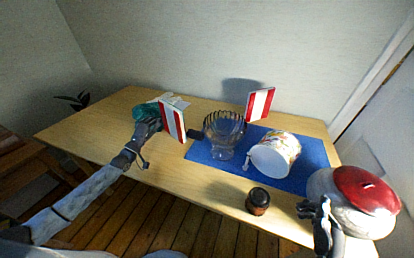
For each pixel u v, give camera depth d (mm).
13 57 983
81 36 1229
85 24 1140
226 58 917
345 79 767
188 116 940
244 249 1015
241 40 828
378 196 353
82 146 737
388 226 348
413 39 596
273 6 694
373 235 351
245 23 773
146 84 1300
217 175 606
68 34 1222
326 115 912
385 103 682
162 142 757
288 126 857
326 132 815
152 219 1161
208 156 679
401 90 620
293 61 800
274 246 1027
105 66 1346
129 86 1309
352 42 673
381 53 652
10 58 973
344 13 628
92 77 1471
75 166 1492
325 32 685
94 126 863
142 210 1214
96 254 300
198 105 1047
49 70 1163
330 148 721
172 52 1023
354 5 605
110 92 1559
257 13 731
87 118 926
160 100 701
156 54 1078
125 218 1167
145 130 578
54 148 1310
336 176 401
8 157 721
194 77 1082
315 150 706
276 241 1049
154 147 730
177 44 975
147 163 554
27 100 1088
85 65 1390
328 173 435
